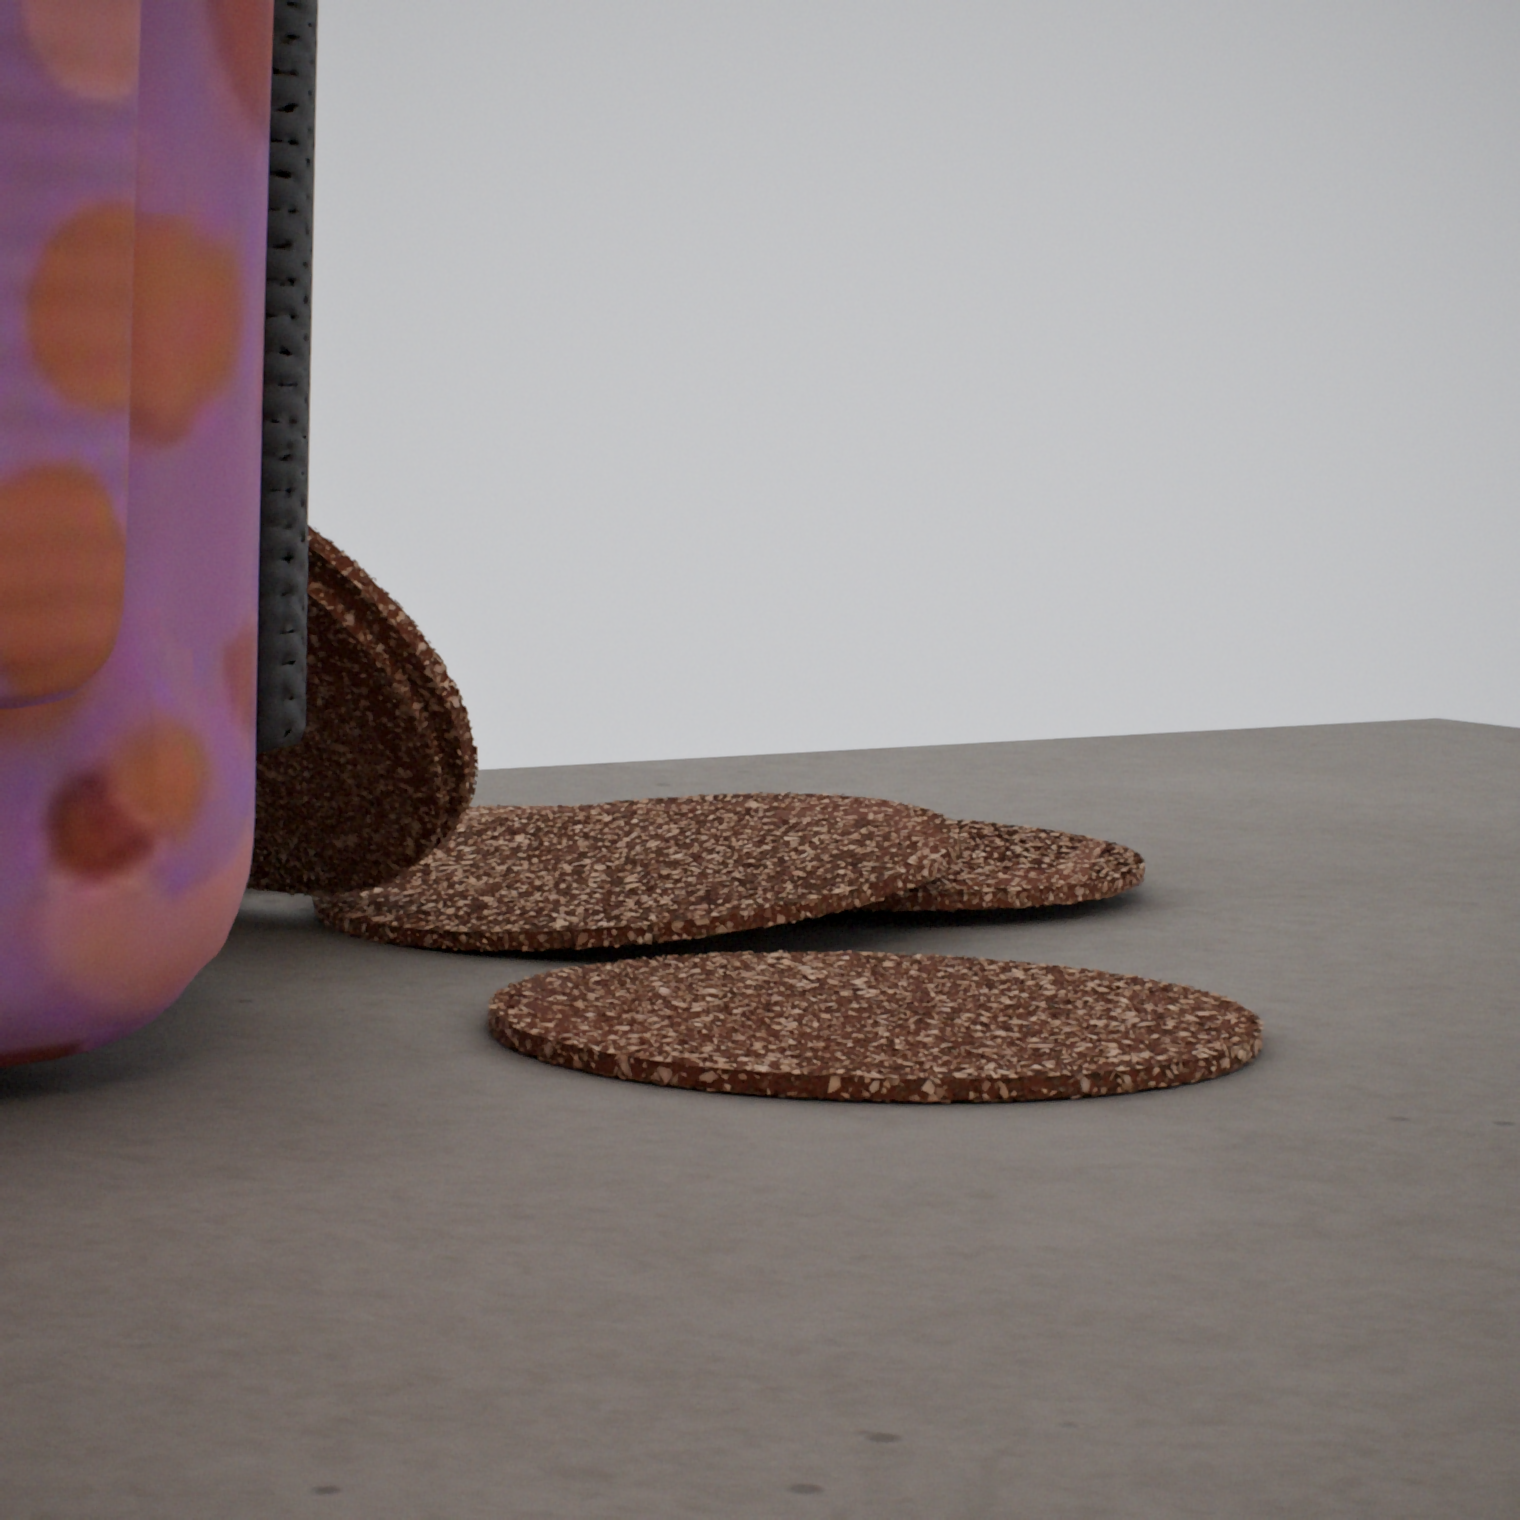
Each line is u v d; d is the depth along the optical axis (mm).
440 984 555
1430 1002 560
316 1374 342
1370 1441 328
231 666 465
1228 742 940
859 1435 327
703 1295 375
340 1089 474
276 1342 352
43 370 410
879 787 822
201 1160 430
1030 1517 304
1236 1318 371
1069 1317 370
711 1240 399
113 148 415
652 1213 411
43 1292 368
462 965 572
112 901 451
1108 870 650
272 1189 417
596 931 575
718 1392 340
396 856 593
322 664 561
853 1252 395
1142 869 656
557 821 657
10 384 406
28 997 446
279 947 584
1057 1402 339
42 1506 299
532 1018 509
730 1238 400
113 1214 402
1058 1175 435
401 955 580
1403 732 978
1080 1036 507
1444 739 962
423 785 574
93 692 445
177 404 450
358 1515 300
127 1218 401
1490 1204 424
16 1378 336
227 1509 300
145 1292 369
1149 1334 364
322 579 550
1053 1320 369
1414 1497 311
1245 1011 527
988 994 539
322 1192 416
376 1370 344
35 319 408
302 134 482
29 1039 452
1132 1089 484
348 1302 368
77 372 414
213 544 460
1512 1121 472
